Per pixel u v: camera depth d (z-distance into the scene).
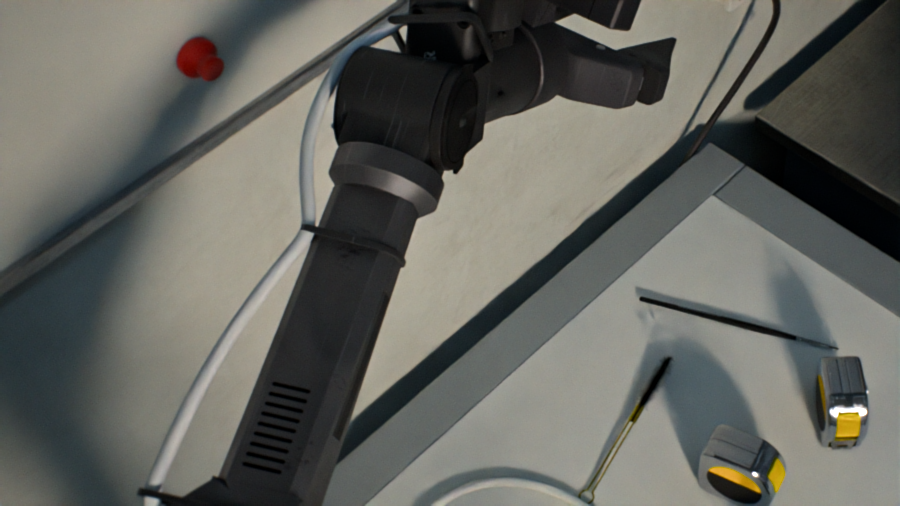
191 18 0.803
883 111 1.418
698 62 1.335
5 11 0.710
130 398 0.970
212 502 0.636
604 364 1.218
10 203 0.778
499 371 1.216
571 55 0.834
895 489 1.139
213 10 0.812
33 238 0.804
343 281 0.674
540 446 1.170
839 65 1.458
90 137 0.795
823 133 1.402
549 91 0.829
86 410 0.943
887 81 1.443
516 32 0.804
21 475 0.930
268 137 0.930
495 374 1.214
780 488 1.142
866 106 1.422
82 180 0.808
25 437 0.913
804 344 1.226
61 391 0.914
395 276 0.691
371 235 0.682
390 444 1.175
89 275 0.876
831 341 1.227
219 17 0.818
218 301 0.984
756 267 1.278
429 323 1.219
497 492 1.145
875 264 1.277
